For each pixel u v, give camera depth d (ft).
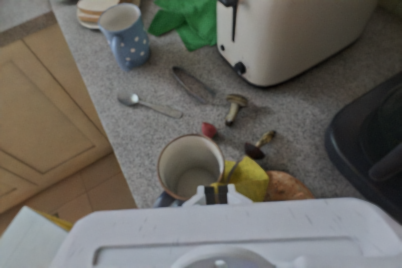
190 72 1.643
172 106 1.519
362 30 1.499
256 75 1.397
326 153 1.245
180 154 1.138
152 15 2.017
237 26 1.292
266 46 1.216
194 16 1.872
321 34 1.272
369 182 1.027
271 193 1.115
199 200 0.670
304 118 1.361
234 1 1.127
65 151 3.904
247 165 1.171
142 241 0.490
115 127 1.494
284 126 1.352
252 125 1.380
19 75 2.696
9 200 4.025
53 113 3.275
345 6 1.202
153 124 1.470
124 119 1.516
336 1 1.138
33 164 3.757
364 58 1.517
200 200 0.674
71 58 2.827
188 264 0.383
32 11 2.285
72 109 3.351
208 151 1.093
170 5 2.040
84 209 4.331
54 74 2.862
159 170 0.980
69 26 2.088
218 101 1.494
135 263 0.447
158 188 1.265
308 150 1.265
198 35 1.807
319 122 1.337
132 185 1.291
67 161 4.060
